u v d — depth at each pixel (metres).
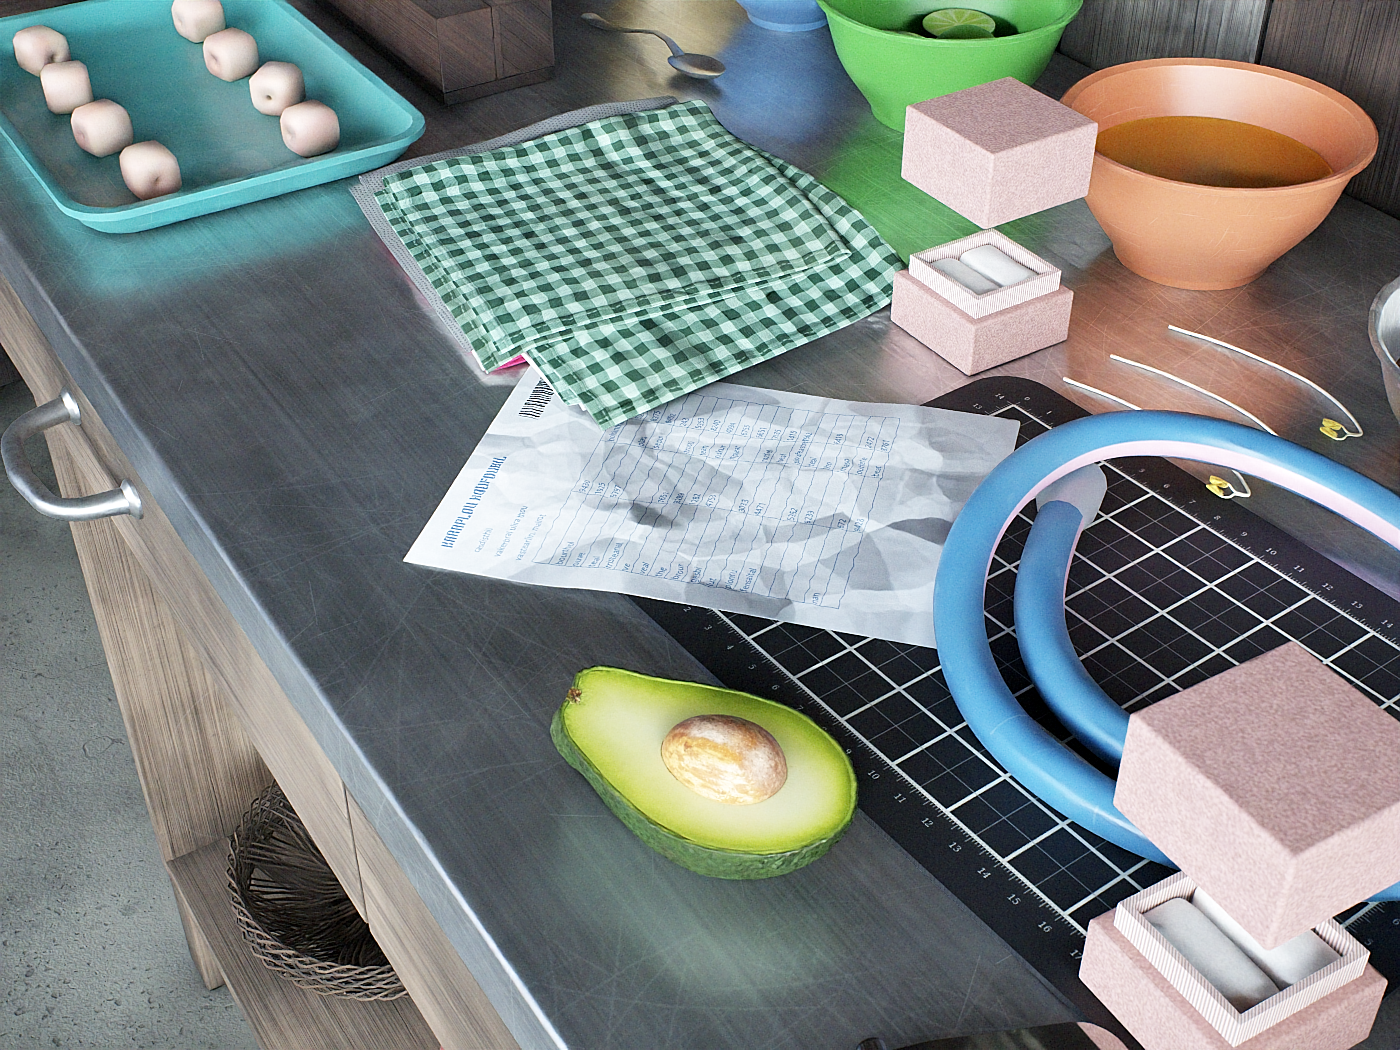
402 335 0.787
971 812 0.555
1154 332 0.788
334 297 0.813
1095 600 0.636
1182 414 0.664
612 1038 0.493
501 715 0.595
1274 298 0.811
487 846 0.549
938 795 0.561
